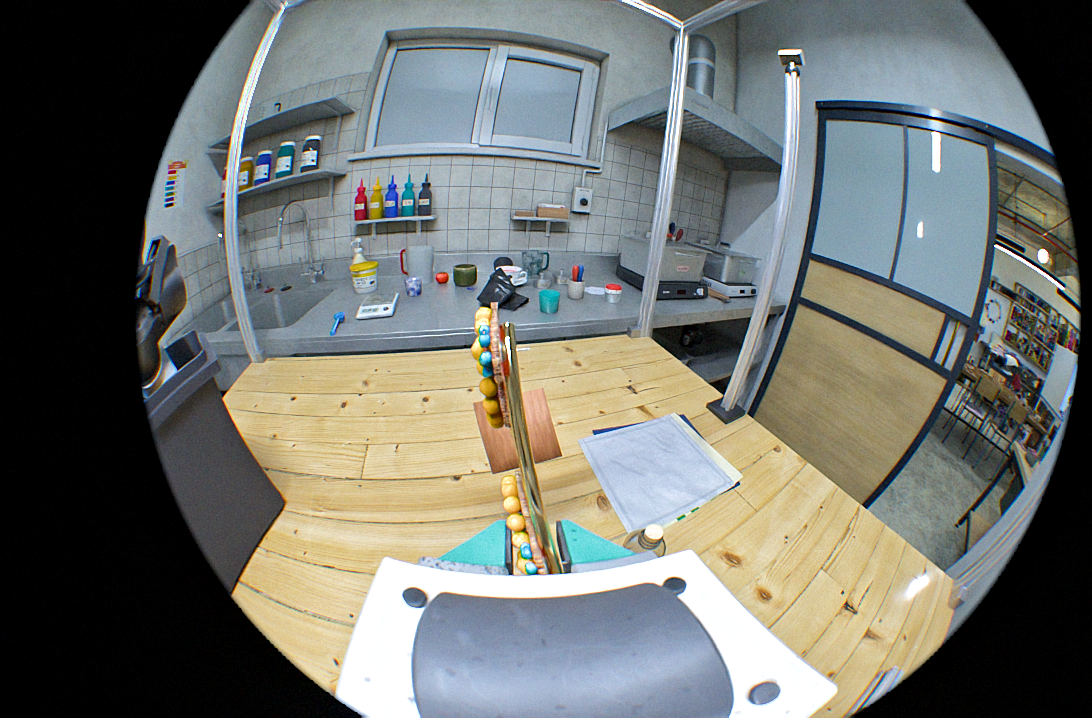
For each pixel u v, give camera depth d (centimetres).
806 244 121.4
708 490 30.6
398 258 99.4
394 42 60.5
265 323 51.4
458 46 79.9
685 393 53.3
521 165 112.2
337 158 67.8
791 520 24.4
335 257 83.5
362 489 20.2
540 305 82.7
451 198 103.5
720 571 19.3
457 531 20.8
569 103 119.7
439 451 30.8
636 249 121.7
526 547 6.8
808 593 13.4
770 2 85.3
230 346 24.6
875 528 18.0
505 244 123.2
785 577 16.6
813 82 92.4
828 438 108.4
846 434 98.8
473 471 29.4
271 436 16.9
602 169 130.1
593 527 25.2
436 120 95.3
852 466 91.4
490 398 9.6
